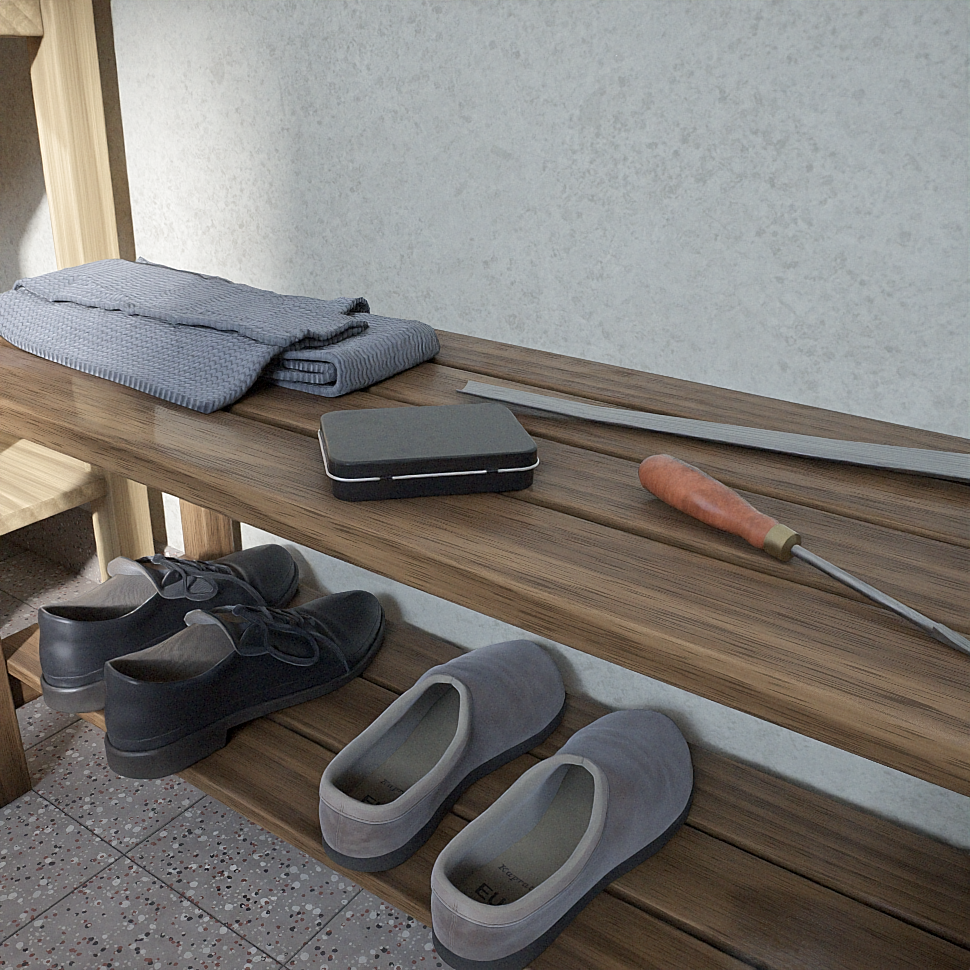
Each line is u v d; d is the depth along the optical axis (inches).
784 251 25.91
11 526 39.22
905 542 18.61
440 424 21.34
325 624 34.02
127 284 31.05
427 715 31.25
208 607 35.35
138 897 32.05
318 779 29.13
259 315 27.74
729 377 27.95
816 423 24.88
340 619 34.55
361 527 18.64
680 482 19.11
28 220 45.23
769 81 24.75
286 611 33.57
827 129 24.33
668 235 27.63
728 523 18.27
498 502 19.80
